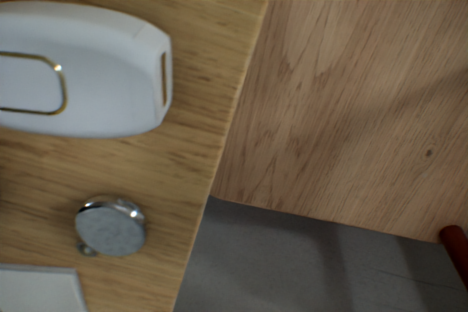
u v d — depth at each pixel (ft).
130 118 0.780
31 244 1.157
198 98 0.887
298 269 2.417
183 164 0.974
